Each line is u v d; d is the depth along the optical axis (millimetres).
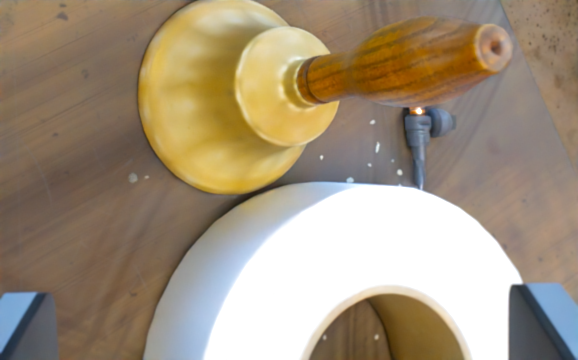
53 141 333
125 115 346
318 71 288
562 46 1642
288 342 308
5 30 329
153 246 346
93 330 332
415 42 238
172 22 353
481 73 226
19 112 328
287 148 329
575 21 1663
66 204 332
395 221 333
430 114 405
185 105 336
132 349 338
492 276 351
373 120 399
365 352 384
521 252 430
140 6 354
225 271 313
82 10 343
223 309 299
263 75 310
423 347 365
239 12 358
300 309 312
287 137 315
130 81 349
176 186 353
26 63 331
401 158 404
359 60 259
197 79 332
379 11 407
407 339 374
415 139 397
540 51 1616
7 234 322
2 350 119
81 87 340
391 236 333
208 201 358
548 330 119
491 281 350
